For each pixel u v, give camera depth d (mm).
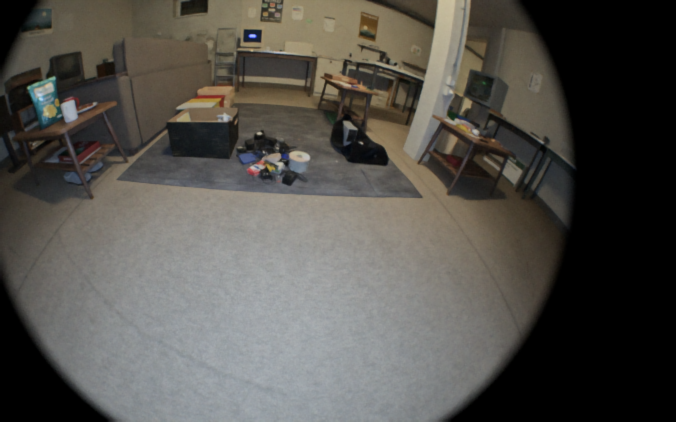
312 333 413
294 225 762
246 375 302
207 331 389
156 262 537
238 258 610
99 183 820
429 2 1747
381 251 661
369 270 591
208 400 228
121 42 751
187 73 1683
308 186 981
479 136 919
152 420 134
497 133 1713
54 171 830
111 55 2336
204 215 758
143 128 1127
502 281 423
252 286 529
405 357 314
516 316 249
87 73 1902
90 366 177
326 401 245
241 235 696
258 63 3393
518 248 551
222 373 298
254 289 521
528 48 747
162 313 400
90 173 879
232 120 1079
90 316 300
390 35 2927
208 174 994
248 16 2832
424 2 1830
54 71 985
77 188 747
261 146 1245
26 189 600
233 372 305
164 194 831
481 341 257
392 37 2946
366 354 346
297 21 2910
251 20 2885
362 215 833
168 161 1069
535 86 845
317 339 397
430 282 519
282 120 1851
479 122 2074
